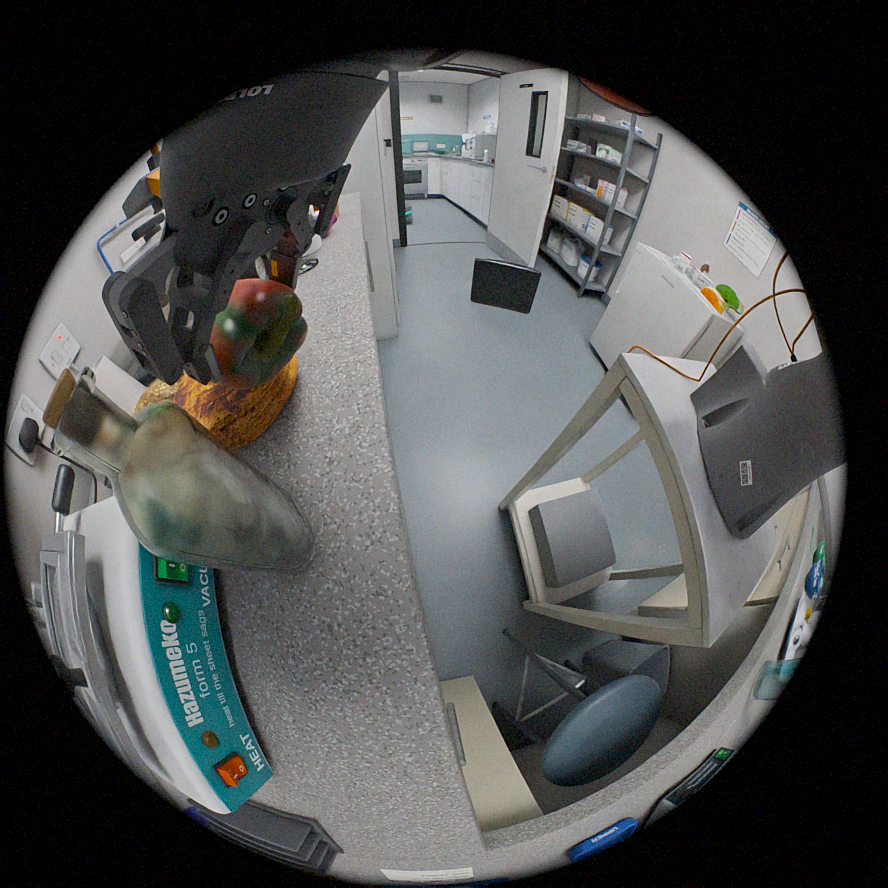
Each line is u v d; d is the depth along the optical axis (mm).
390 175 1243
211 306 71
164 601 89
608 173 749
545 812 220
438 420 1244
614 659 642
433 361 1380
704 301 509
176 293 62
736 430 177
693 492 221
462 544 1041
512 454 1178
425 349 1415
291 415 211
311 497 185
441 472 1152
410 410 1266
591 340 1399
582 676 615
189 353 82
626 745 217
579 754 235
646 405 279
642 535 1015
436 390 1308
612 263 1377
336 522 178
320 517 180
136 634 59
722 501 202
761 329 384
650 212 710
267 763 86
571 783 200
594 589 944
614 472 1138
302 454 197
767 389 115
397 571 166
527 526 912
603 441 1201
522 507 938
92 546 69
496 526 1064
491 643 890
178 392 184
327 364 231
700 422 249
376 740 118
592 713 282
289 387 206
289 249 115
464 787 96
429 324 1499
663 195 491
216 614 132
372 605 158
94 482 183
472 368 1361
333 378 224
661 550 977
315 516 180
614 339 1190
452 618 935
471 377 1338
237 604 154
